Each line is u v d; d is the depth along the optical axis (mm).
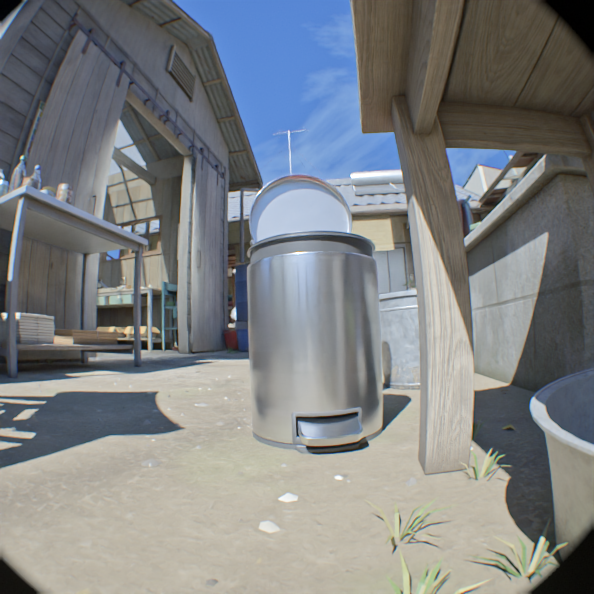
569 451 104
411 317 826
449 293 315
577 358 400
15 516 164
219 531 214
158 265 4849
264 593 139
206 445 445
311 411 428
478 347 935
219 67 3744
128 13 2185
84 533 176
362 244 489
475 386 741
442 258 320
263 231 691
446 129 348
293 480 322
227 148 4929
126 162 4281
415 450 377
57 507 204
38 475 256
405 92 338
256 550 189
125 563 152
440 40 193
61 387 851
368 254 501
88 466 315
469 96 331
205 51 3570
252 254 524
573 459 99
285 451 421
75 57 1625
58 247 1722
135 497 259
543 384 515
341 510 247
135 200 5103
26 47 1236
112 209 5200
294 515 243
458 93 330
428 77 242
